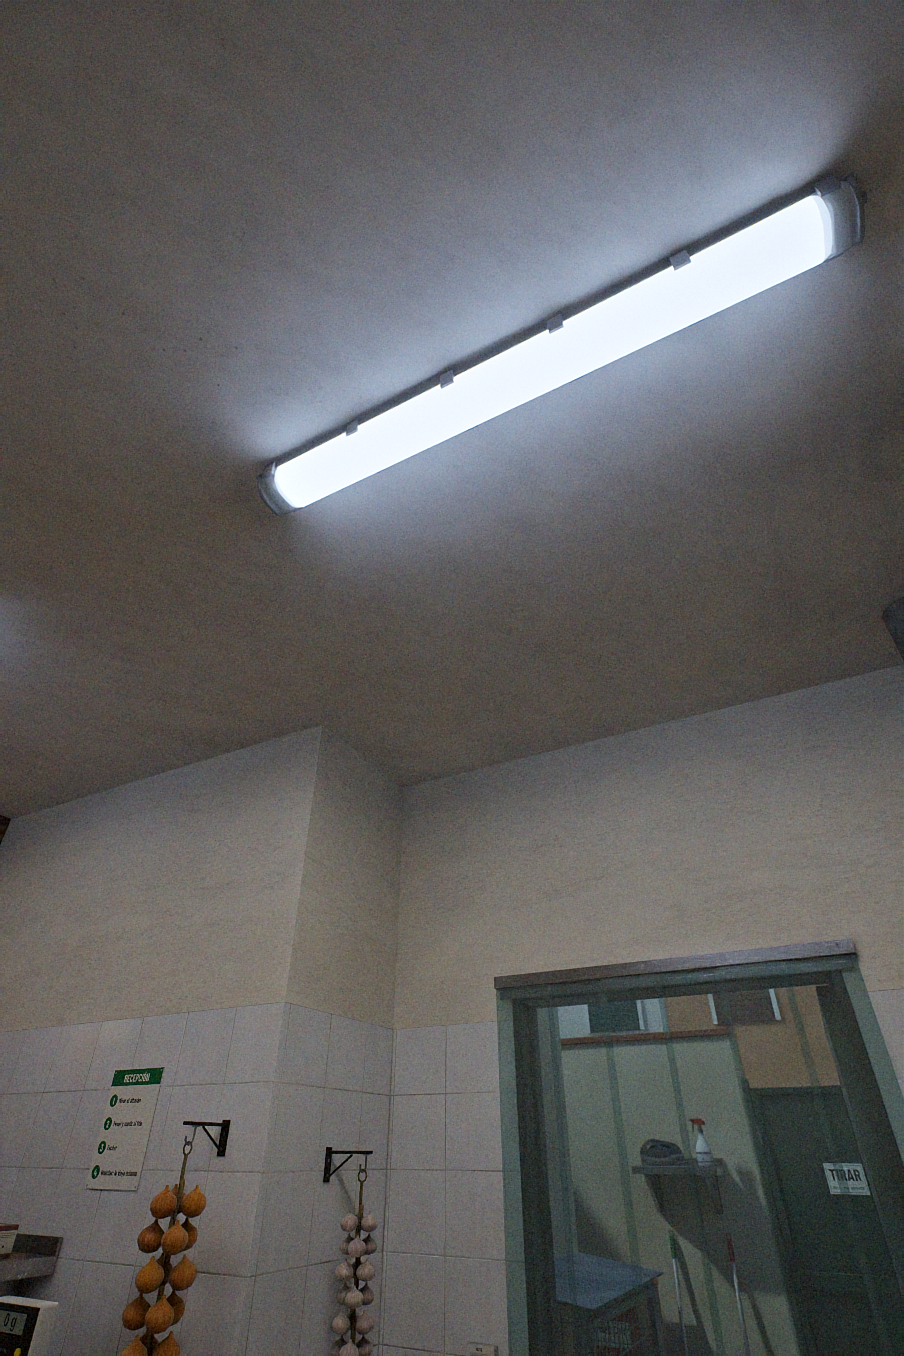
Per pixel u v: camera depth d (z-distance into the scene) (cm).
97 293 125.2
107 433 149.6
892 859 191.6
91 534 174.1
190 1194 163.7
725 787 225.5
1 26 95.5
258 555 180.0
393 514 168.2
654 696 234.6
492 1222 192.0
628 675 224.4
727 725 236.7
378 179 110.3
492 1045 217.9
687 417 145.7
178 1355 148.0
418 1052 228.4
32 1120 216.9
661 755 242.8
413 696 235.3
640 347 126.2
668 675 224.3
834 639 208.3
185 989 214.9
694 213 114.1
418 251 119.1
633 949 212.5
